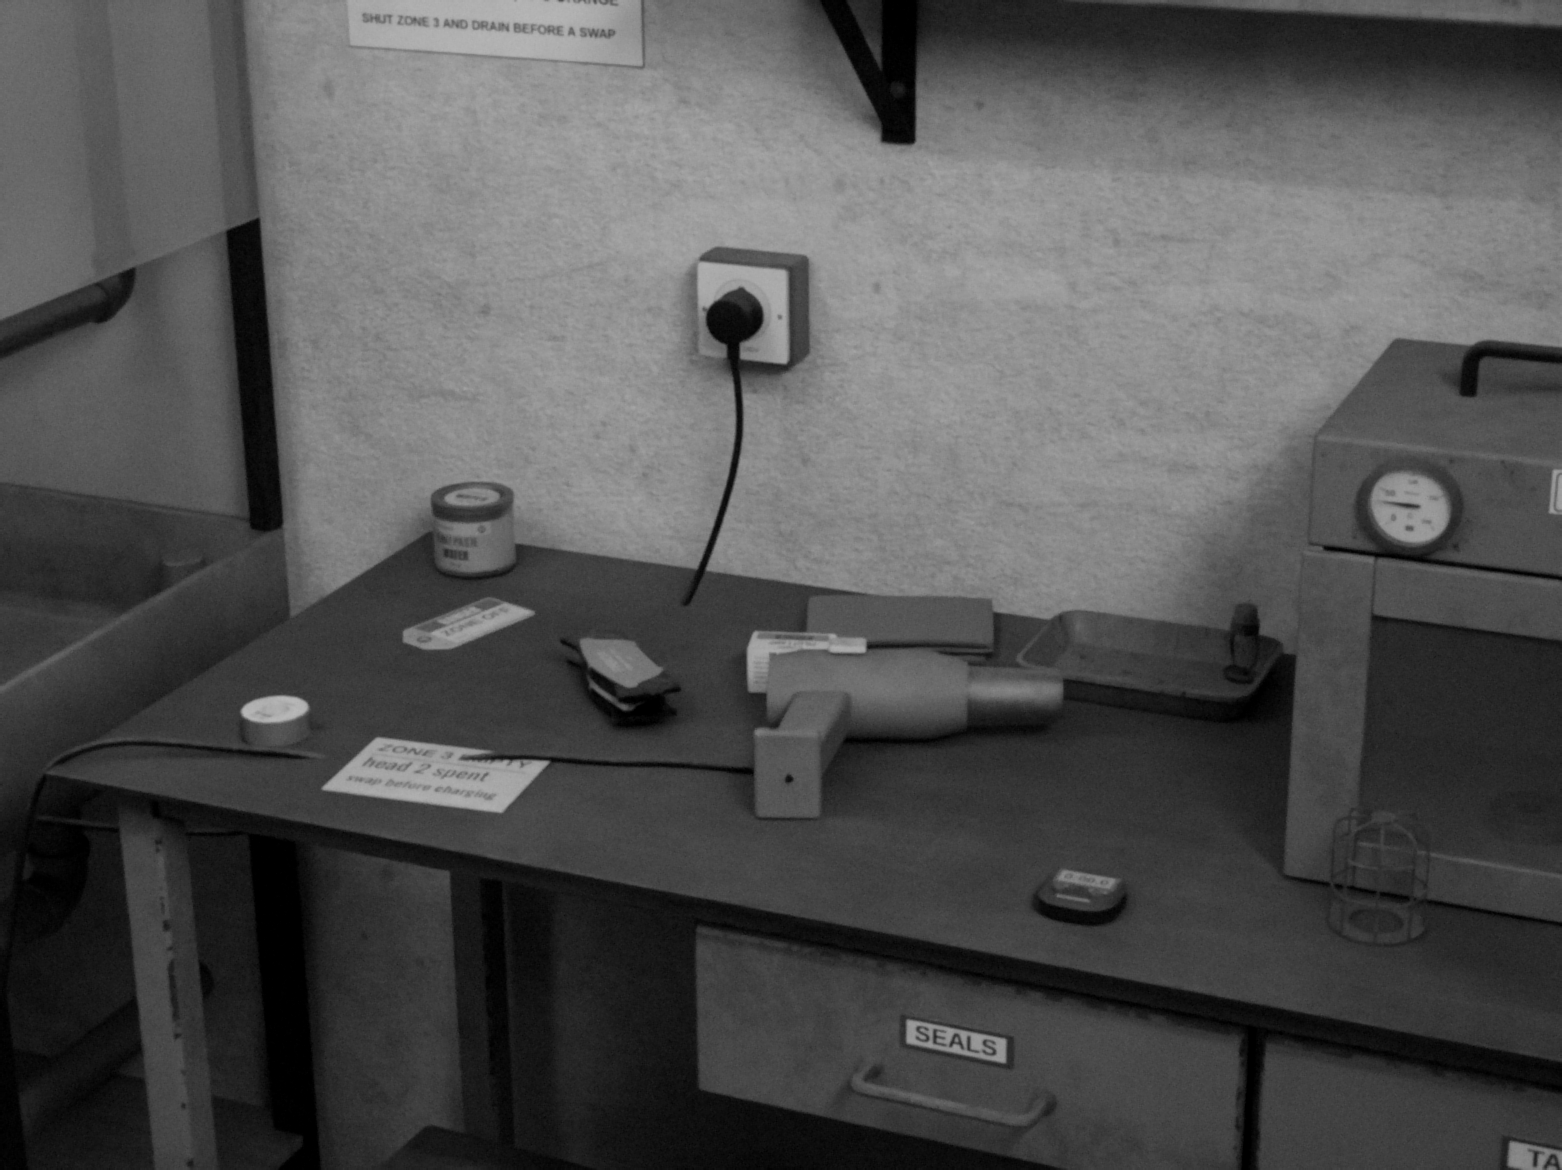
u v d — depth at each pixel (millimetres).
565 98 2531
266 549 2750
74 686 2493
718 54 2458
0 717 2403
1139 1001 1931
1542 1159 1843
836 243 2473
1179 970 1902
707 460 2597
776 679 2230
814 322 2507
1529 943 1932
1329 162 2277
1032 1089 1984
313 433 2763
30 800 2242
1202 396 2386
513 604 2548
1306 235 2304
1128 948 1931
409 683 2379
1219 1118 1932
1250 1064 2005
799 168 2463
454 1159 2557
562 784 2188
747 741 2261
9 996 3189
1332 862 1949
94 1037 2901
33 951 3150
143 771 2219
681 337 2565
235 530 2800
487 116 2569
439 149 2600
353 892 2937
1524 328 2259
